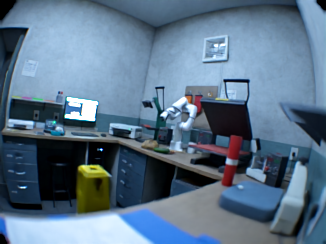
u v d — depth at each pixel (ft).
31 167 4.206
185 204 2.034
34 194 4.243
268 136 4.856
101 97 7.703
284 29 4.274
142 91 9.275
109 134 7.560
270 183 2.929
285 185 2.988
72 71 6.492
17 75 4.641
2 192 3.883
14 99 4.580
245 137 4.439
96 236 1.062
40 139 5.788
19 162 3.865
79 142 6.315
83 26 6.305
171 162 4.508
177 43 7.884
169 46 8.250
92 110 7.191
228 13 5.932
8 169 3.513
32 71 5.136
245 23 5.417
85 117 7.003
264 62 4.991
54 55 5.723
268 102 4.911
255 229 1.424
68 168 6.910
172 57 8.042
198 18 7.057
